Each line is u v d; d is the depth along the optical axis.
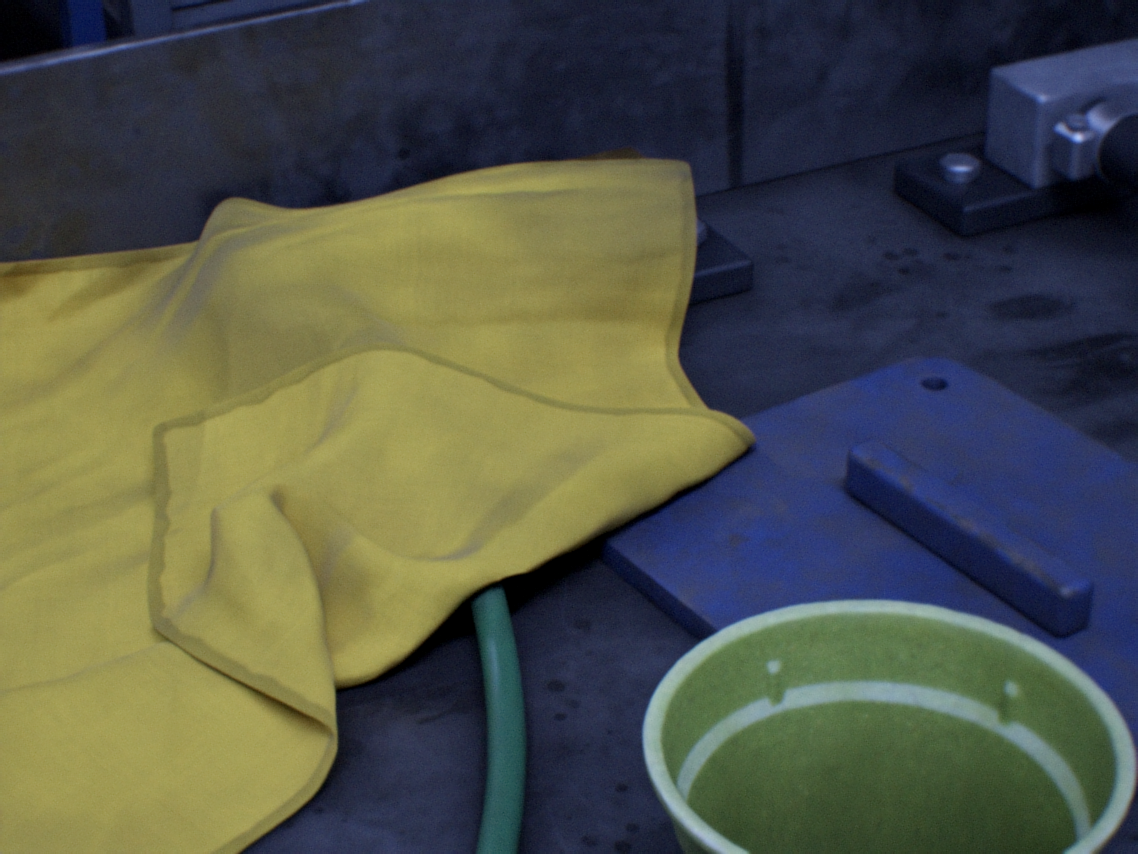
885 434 0.696
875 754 0.496
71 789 0.579
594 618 0.637
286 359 0.705
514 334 0.739
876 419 0.704
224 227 0.750
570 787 0.577
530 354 0.739
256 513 0.626
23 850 0.563
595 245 0.740
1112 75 0.823
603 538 0.656
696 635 0.626
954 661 0.484
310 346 0.704
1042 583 0.602
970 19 0.874
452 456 0.651
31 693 0.596
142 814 0.573
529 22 0.799
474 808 0.572
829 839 0.505
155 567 0.665
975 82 0.889
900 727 0.492
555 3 0.800
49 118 0.745
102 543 0.679
